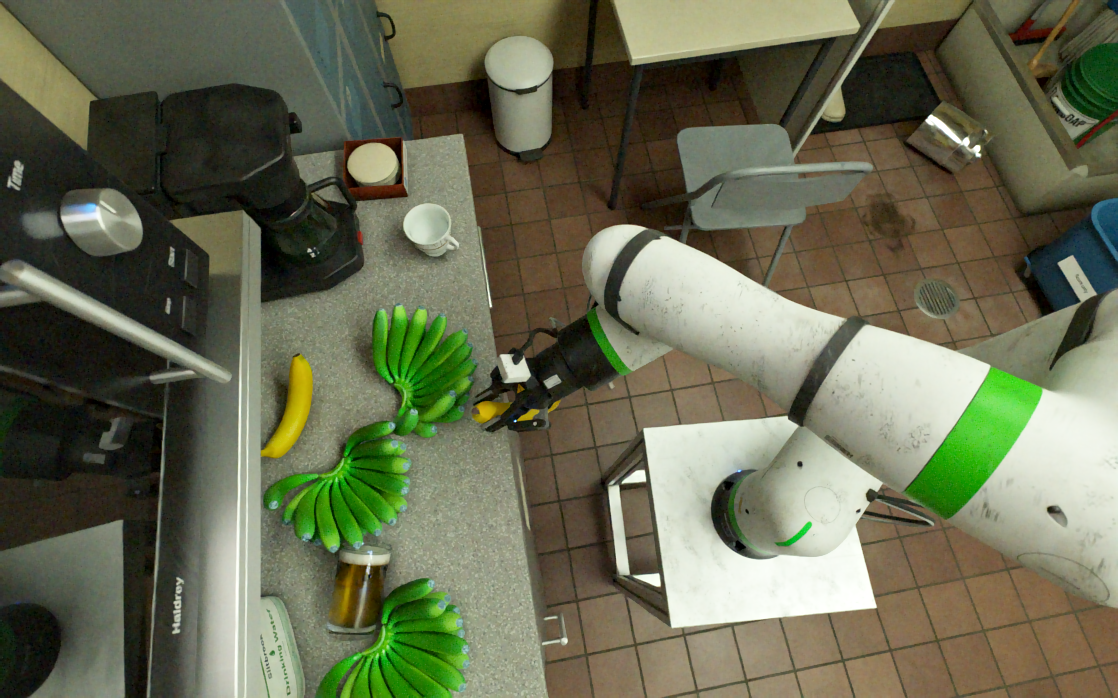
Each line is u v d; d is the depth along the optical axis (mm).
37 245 305
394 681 760
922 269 2067
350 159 1051
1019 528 367
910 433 398
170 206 729
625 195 2162
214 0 819
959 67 2312
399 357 922
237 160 717
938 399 392
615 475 1435
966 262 2080
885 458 417
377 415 931
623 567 1575
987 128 2071
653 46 1443
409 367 947
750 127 1714
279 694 718
